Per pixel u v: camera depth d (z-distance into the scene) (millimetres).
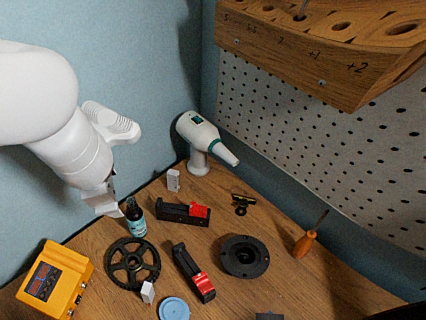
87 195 431
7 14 422
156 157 843
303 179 608
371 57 338
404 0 359
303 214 704
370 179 484
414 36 332
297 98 509
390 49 331
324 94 393
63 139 321
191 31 622
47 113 246
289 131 568
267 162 711
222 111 702
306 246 605
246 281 662
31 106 234
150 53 604
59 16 463
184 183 820
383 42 338
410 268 569
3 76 212
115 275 734
